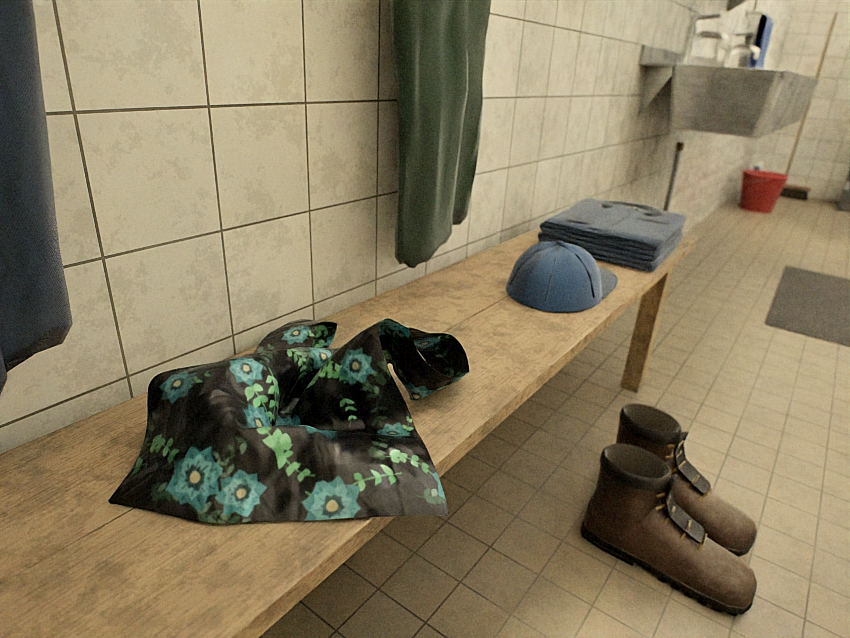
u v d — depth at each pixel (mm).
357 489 490
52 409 595
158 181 616
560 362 782
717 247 2910
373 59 823
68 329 514
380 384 583
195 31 598
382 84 854
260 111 695
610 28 1479
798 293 2319
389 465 521
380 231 956
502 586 939
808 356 1790
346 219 879
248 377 555
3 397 551
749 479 1219
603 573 973
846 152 4184
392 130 904
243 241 734
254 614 395
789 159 4233
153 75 577
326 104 777
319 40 734
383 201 939
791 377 1655
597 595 930
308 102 751
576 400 1486
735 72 1579
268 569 431
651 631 872
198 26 599
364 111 840
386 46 836
